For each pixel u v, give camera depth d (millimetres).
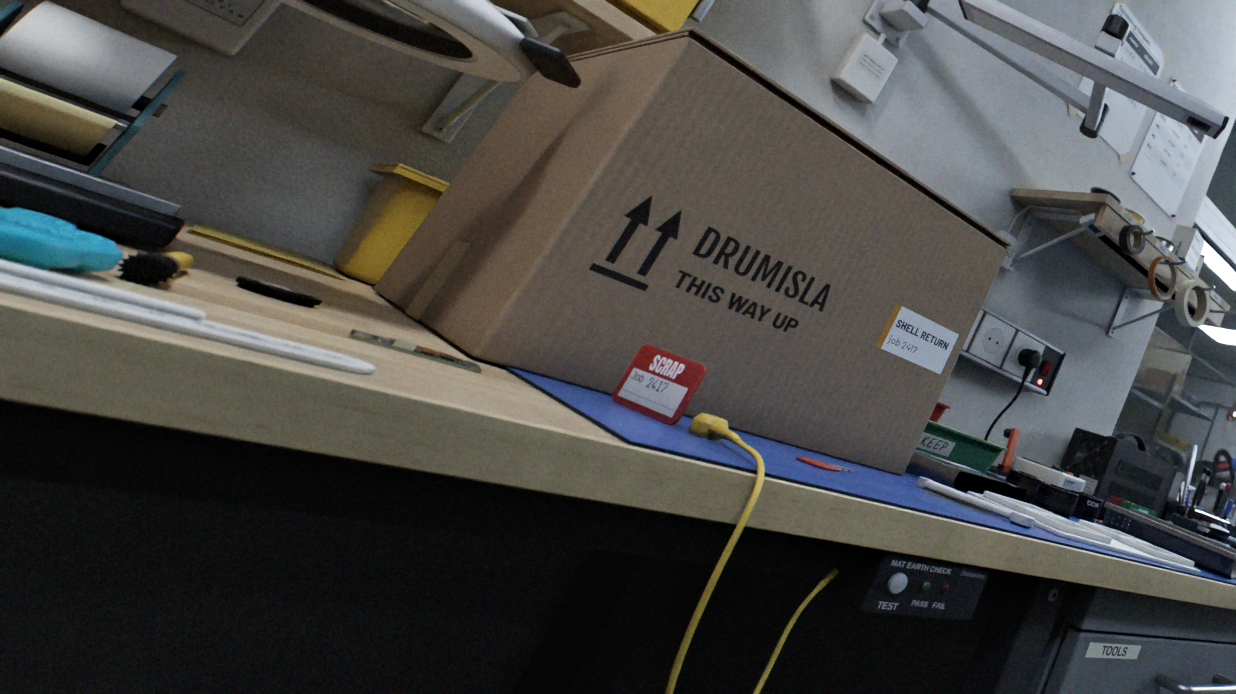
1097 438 1609
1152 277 1387
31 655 631
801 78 1094
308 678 765
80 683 653
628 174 458
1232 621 872
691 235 490
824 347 573
